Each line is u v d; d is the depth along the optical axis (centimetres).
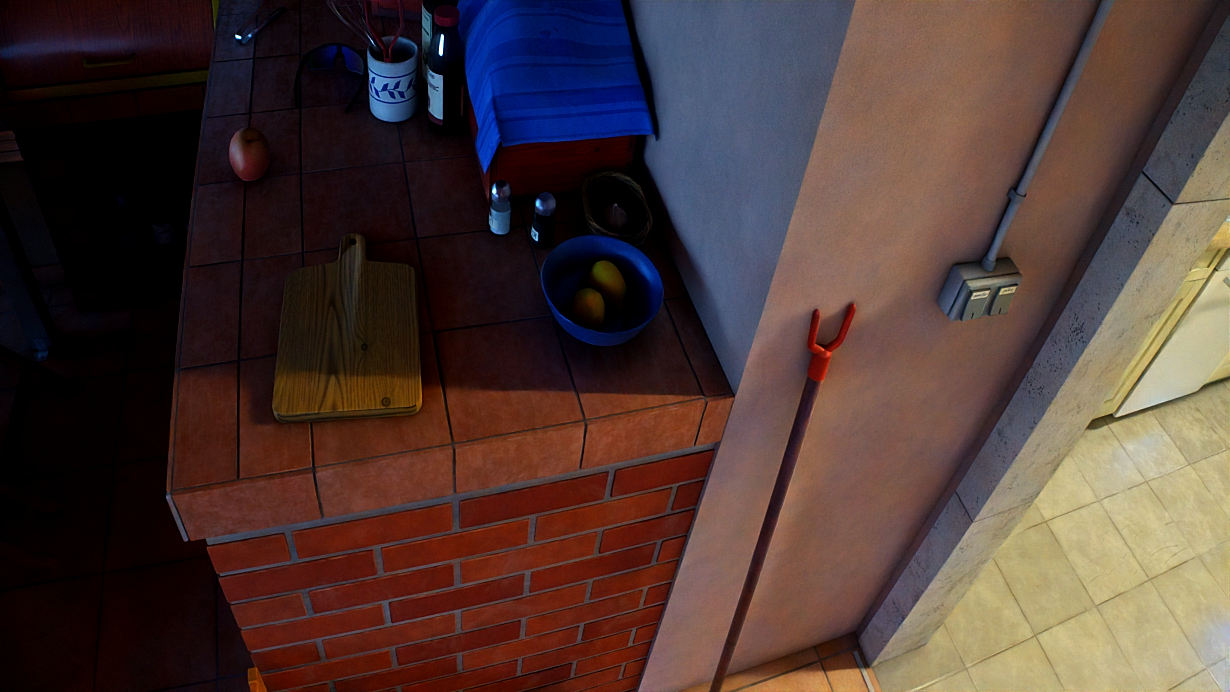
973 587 232.2
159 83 206.0
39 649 174.3
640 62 146.9
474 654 151.5
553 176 144.1
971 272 120.8
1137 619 232.4
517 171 140.8
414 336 118.6
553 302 125.9
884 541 182.7
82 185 225.8
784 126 101.7
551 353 123.4
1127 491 267.2
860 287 117.0
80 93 198.8
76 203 219.9
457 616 140.6
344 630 131.4
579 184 147.2
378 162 146.5
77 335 236.2
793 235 105.0
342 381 111.1
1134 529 256.2
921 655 215.3
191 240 126.4
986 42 94.1
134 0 195.6
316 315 118.0
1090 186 121.3
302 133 148.9
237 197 134.6
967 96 99.1
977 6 89.9
